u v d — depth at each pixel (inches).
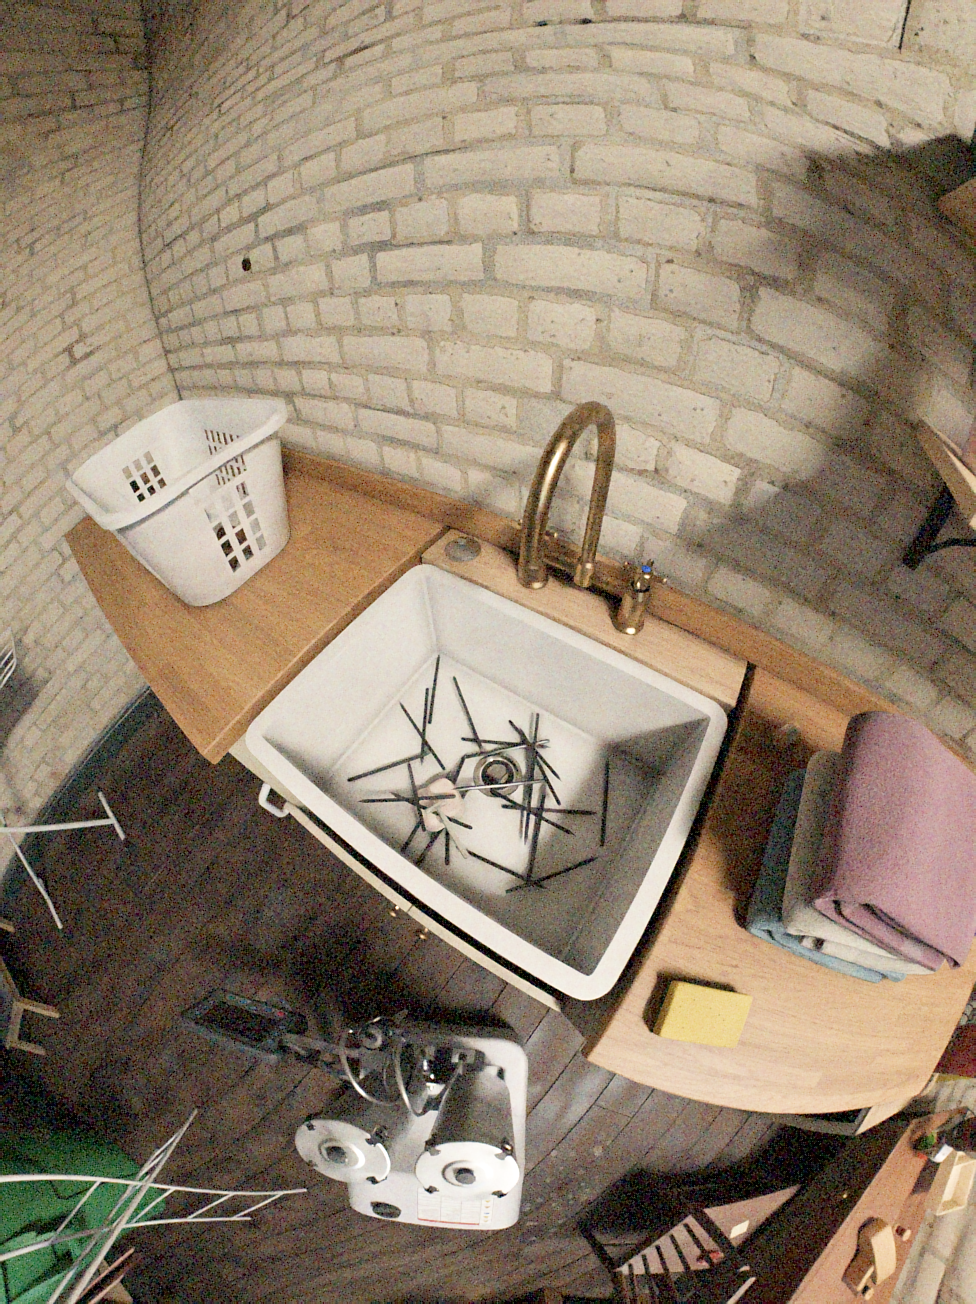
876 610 17.03
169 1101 22.91
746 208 8.45
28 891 38.10
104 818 50.18
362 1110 16.35
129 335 32.43
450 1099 21.28
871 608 17.20
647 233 11.88
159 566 23.17
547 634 26.59
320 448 36.07
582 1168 23.64
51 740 44.76
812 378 12.52
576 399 20.22
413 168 13.08
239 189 16.08
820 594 19.07
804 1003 12.08
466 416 25.13
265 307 25.99
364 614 27.71
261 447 24.12
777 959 13.85
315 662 25.40
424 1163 12.20
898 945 8.37
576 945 21.64
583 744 31.55
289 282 22.85
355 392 28.40
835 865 10.45
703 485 19.52
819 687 21.66
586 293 15.70
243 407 27.19
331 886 47.69
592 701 28.63
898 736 12.09
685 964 14.48
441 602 31.21
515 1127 24.68
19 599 34.48
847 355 10.65
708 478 19.08
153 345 36.51
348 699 28.77
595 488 20.57
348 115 9.61
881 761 11.96
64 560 39.68
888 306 7.52
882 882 8.84
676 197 9.80
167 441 32.43
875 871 9.23
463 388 23.65
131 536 20.20
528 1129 28.66
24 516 31.26
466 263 17.14
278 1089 29.97
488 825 28.01
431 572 30.00
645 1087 31.03
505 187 12.75
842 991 11.82
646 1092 30.55
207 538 24.09
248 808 53.58
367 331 23.69
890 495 13.22
